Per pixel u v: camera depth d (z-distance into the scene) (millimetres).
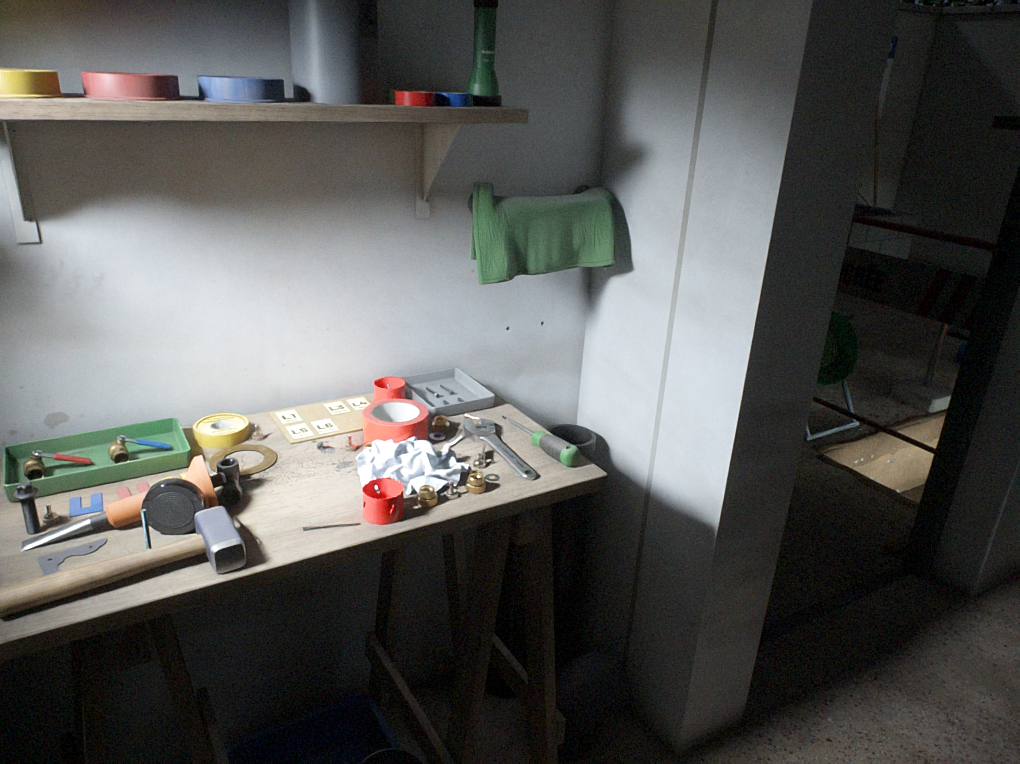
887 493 2730
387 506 1013
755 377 1318
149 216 1152
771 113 1174
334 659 1640
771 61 1159
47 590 836
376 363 1440
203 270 1220
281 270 1285
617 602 1738
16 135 1030
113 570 870
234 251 1234
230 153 1180
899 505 2661
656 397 1510
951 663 1938
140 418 1251
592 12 1415
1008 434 2039
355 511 1051
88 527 966
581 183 1537
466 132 1370
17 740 1336
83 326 1159
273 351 1328
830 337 3212
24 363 1135
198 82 1025
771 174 1191
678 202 1374
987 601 2181
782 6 1128
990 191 5820
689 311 1393
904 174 6373
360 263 1353
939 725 1747
